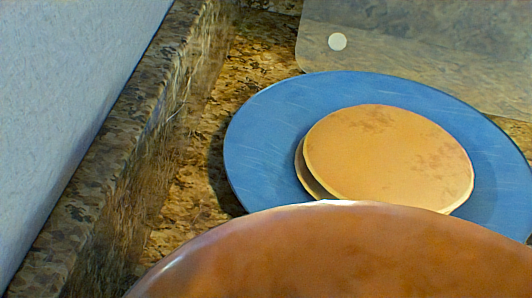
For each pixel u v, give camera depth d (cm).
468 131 57.0
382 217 38.9
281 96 57.3
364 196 48.6
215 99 59.1
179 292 35.5
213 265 36.6
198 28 48.7
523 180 53.3
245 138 53.3
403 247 39.6
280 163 52.8
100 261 37.4
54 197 35.1
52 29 30.6
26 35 28.3
